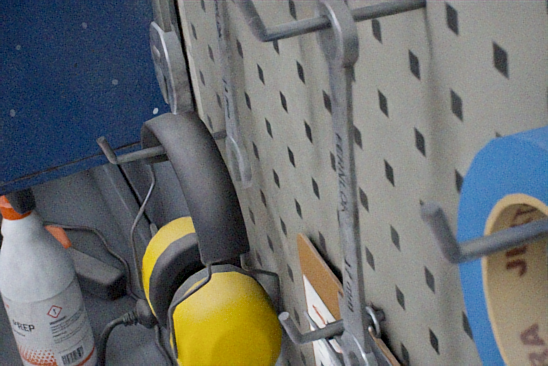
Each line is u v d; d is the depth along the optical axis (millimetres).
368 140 654
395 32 572
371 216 688
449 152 555
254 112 860
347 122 538
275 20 746
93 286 1667
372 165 660
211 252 872
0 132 1086
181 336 931
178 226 994
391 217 657
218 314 918
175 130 899
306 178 788
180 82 830
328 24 517
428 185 592
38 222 1453
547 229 391
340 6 514
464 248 384
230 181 876
